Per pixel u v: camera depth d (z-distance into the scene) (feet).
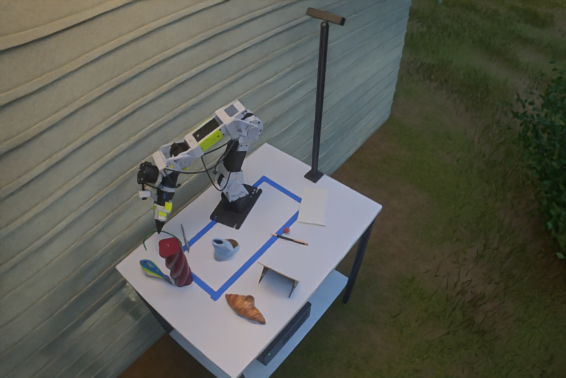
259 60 4.879
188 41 3.710
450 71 13.069
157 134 4.050
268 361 5.171
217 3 3.765
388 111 10.480
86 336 4.433
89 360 4.697
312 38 5.621
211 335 3.519
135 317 5.239
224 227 4.479
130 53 3.212
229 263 4.133
